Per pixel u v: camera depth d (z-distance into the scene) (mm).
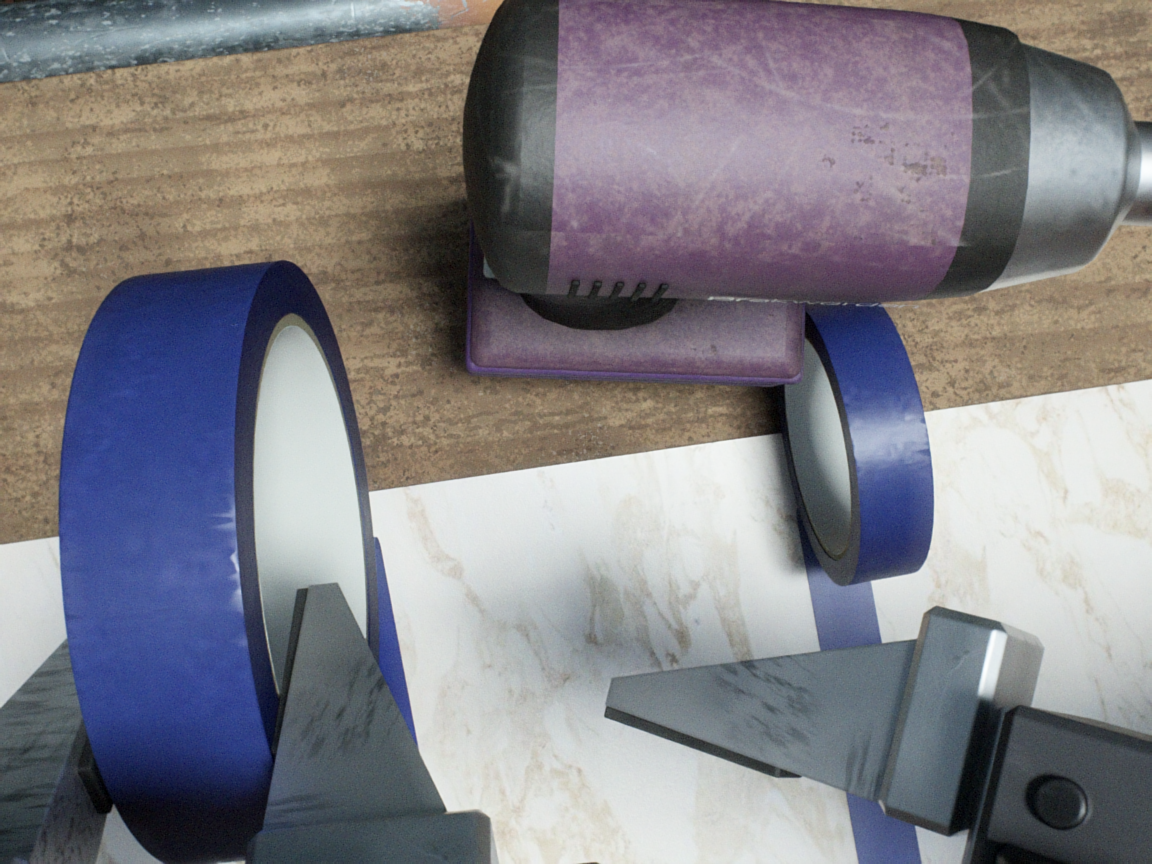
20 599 483
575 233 250
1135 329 513
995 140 251
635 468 498
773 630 499
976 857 162
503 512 495
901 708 184
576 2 251
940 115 249
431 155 500
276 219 495
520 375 429
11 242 490
